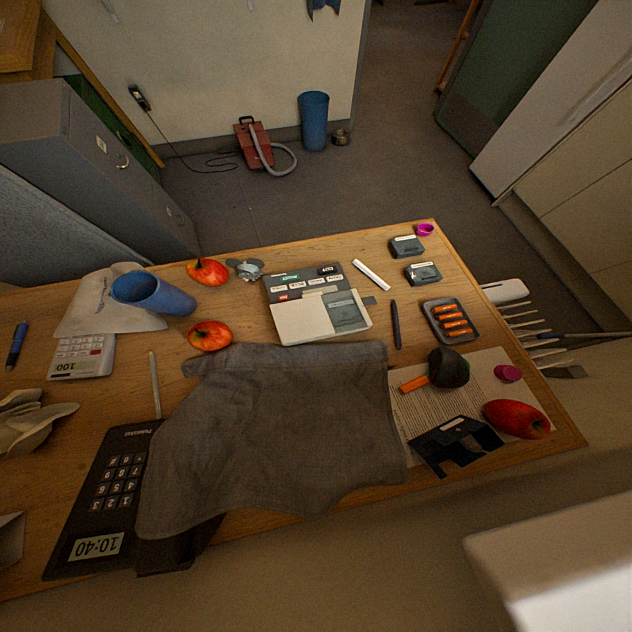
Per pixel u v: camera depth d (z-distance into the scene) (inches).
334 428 11.96
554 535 3.74
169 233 39.09
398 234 16.62
